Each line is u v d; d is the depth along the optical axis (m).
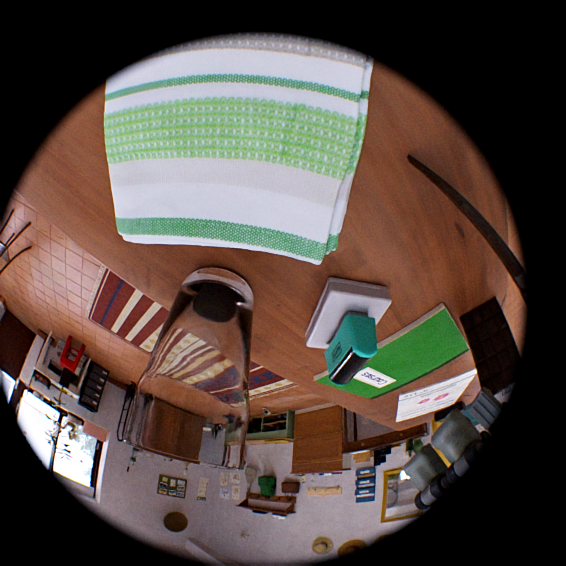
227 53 0.075
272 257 0.205
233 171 0.138
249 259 0.209
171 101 0.099
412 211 0.154
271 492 2.958
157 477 3.166
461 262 0.178
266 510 2.674
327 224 0.146
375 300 0.203
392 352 0.288
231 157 0.129
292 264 0.209
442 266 0.186
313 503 2.501
